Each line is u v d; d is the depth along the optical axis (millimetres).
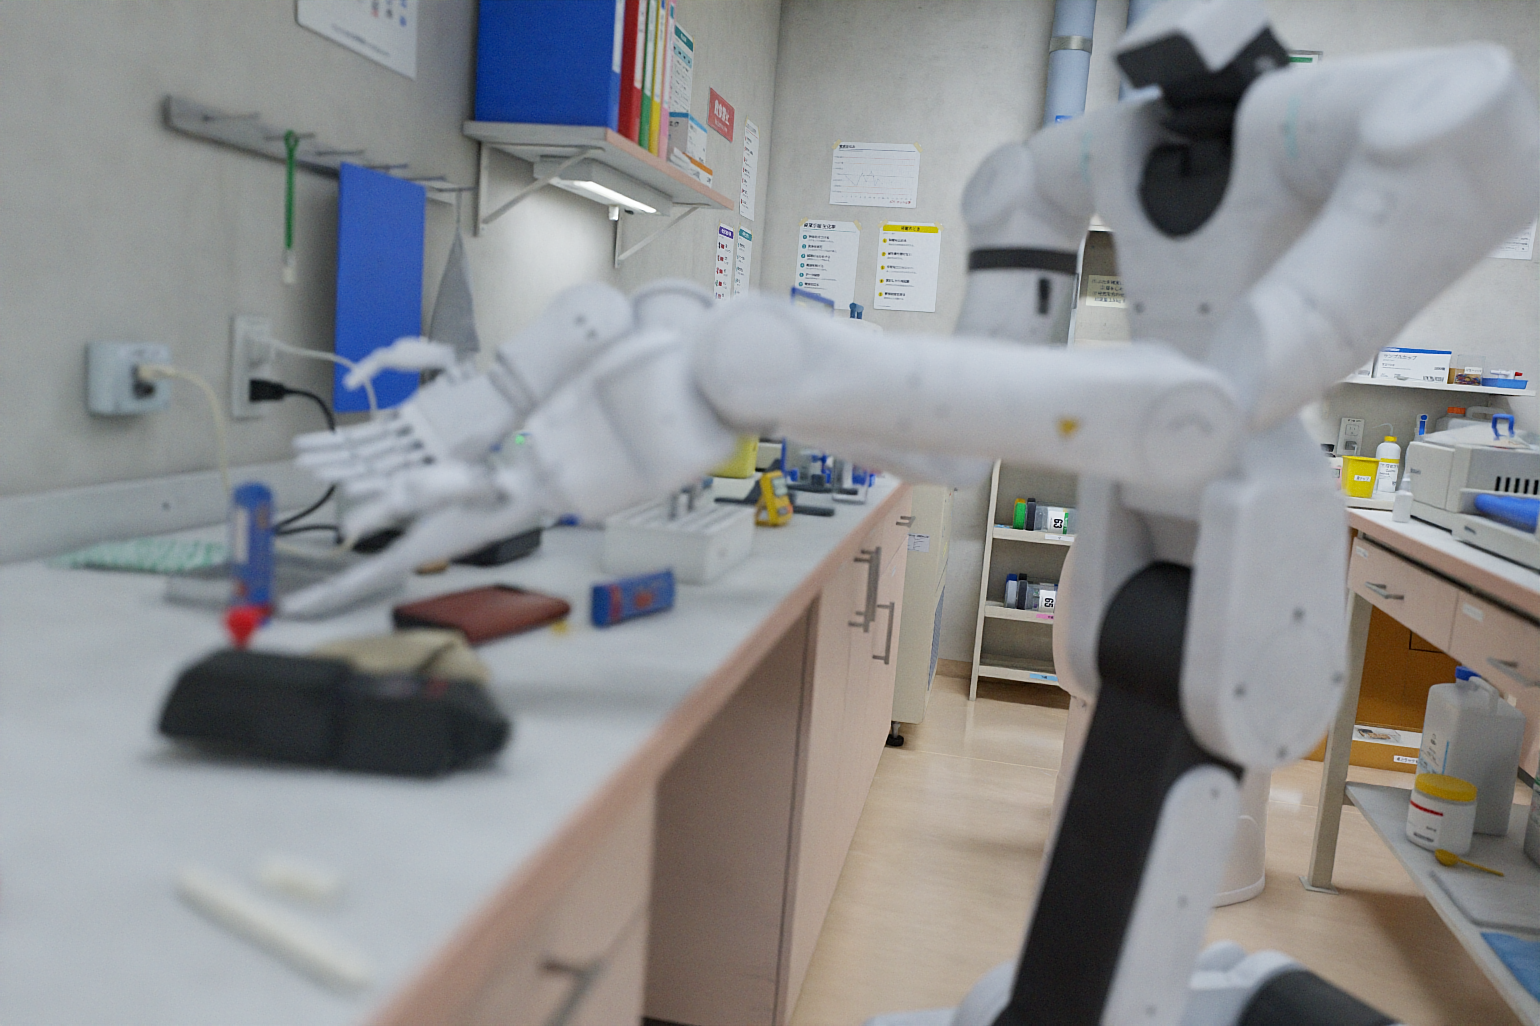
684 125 2508
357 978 451
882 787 3113
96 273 1205
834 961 2205
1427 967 2362
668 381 768
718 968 1783
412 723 660
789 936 1756
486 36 1922
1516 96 759
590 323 1016
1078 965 1073
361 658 804
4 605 966
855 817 2538
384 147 1711
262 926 483
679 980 1798
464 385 1020
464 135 1945
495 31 1918
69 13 1138
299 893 522
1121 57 1033
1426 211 780
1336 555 1022
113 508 1232
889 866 2634
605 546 1283
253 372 1458
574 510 769
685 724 849
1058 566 4139
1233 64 954
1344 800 2660
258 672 668
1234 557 975
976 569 4199
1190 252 1002
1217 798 1052
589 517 779
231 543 957
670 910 1788
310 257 1562
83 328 1195
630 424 767
